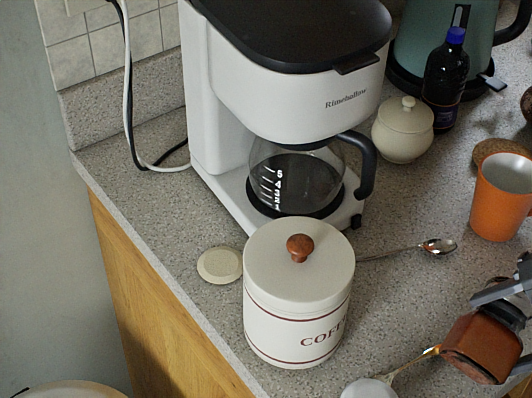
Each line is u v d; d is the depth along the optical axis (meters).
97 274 1.239
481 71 1.110
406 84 1.118
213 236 0.910
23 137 0.969
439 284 0.865
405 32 1.097
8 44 0.873
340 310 0.730
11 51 0.881
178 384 1.145
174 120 1.070
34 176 1.022
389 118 0.971
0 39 0.862
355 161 1.016
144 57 1.005
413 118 0.967
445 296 0.852
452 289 0.860
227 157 0.928
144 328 1.177
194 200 0.954
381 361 0.787
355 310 0.835
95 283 1.250
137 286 1.092
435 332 0.816
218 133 0.890
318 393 0.758
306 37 0.705
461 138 1.058
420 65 1.095
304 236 0.714
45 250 1.125
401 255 0.895
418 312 0.835
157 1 0.961
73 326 1.284
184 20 0.811
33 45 0.895
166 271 0.875
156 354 1.185
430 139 0.986
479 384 0.770
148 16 0.967
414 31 1.078
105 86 0.977
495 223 0.885
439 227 0.931
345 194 0.925
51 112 0.973
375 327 0.819
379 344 0.803
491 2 1.030
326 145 0.828
